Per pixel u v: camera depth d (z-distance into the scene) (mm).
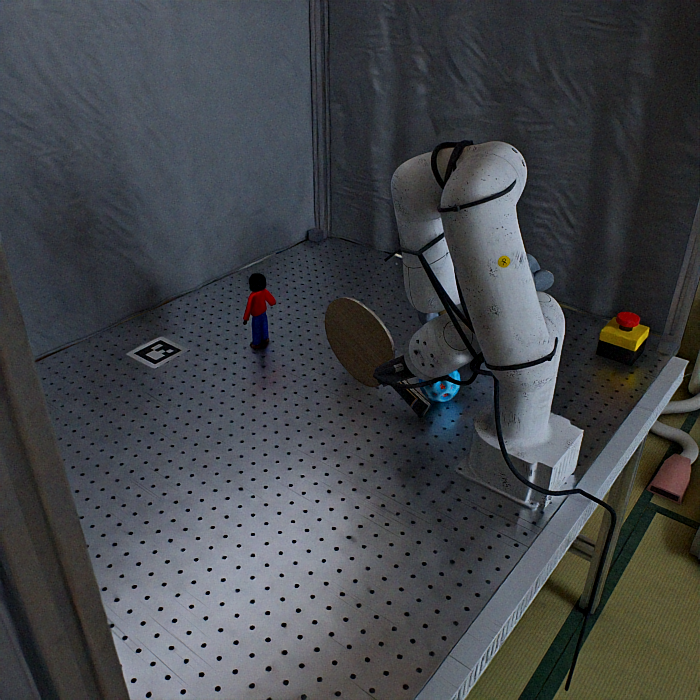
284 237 1707
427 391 1128
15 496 246
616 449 1051
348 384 1202
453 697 709
